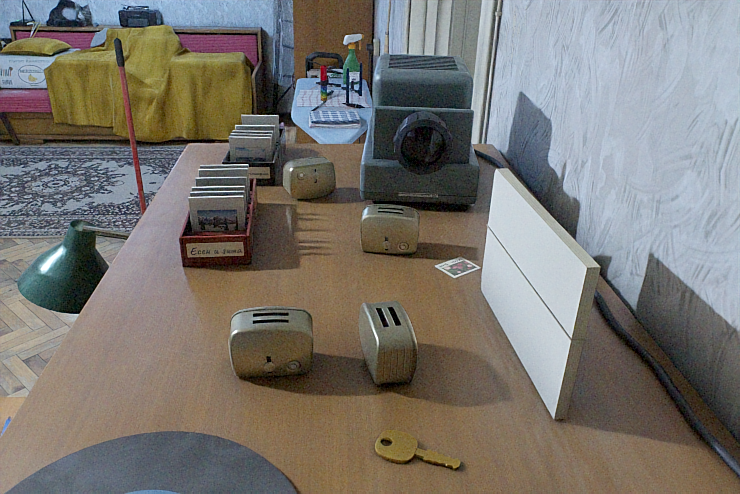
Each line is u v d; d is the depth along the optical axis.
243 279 0.532
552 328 0.380
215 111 4.570
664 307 0.468
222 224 0.571
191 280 0.528
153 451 0.349
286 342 0.401
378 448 0.356
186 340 0.451
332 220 0.647
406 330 0.400
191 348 0.442
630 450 0.363
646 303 0.494
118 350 0.438
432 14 1.791
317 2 3.006
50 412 0.380
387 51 2.274
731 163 0.390
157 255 0.568
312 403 0.393
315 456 0.353
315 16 3.035
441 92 0.676
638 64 0.503
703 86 0.418
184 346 0.444
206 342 0.449
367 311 0.417
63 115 4.514
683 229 0.443
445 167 0.652
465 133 0.643
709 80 0.411
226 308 0.490
